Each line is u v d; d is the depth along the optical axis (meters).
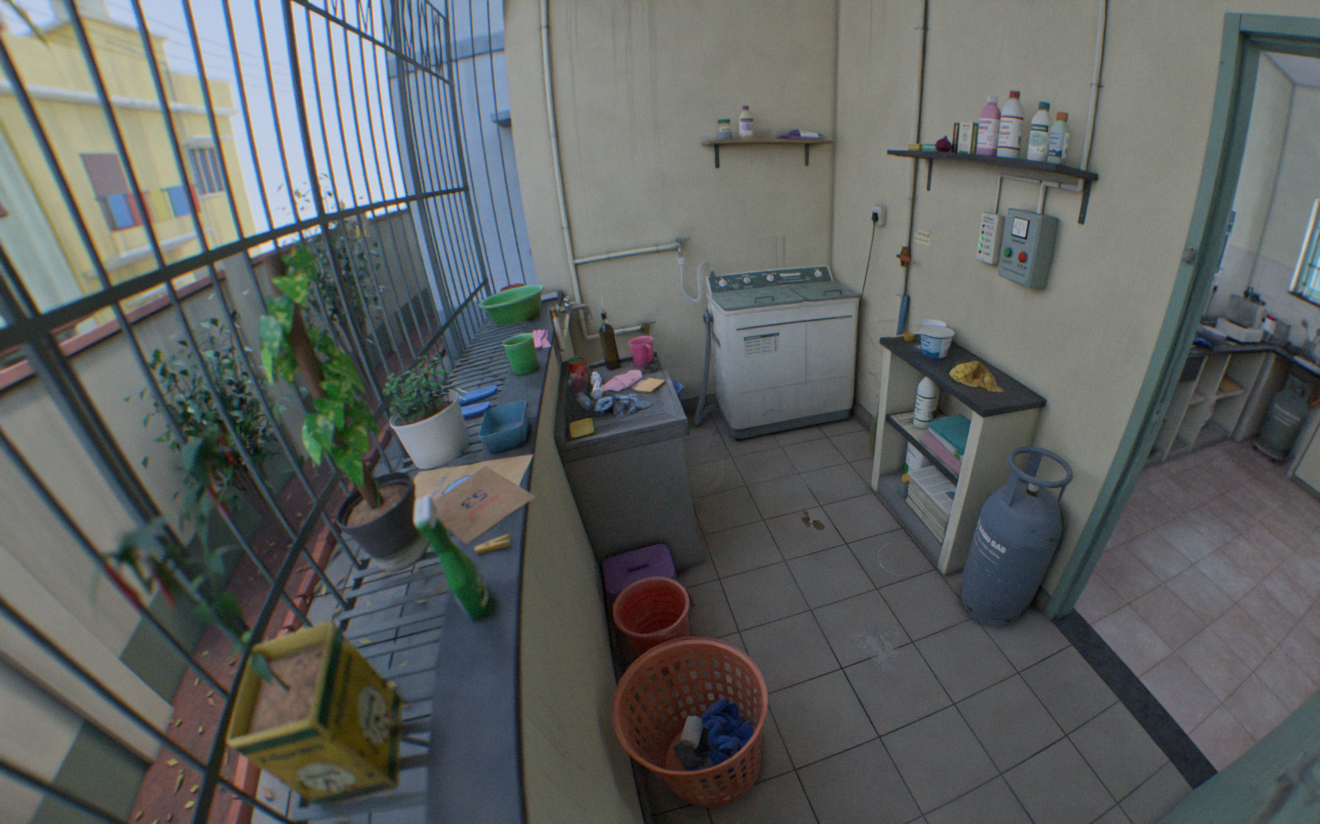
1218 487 2.723
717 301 2.509
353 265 0.857
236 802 0.920
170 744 0.240
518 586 0.781
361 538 0.698
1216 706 1.543
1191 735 1.464
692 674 1.719
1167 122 0.894
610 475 1.714
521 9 1.420
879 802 1.371
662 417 1.749
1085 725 1.544
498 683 0.629
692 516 1.977
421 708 1.469
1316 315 2.633
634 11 1.650
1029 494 1.625
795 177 2.551
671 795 1.366
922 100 1.723
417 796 0.479
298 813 0.406
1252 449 3.174
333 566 1.984
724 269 2.754
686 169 2.305
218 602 0.306
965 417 2.051
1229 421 3.209
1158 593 2.023
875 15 1.734
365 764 0.431
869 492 2.576
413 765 0.511
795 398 2.888
